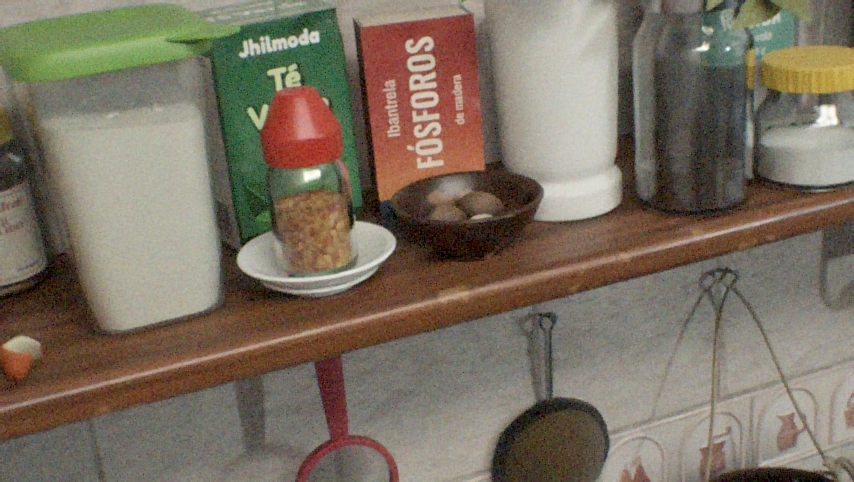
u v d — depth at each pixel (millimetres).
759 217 647
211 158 646
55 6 637
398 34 633
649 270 626
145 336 565
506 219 589
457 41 640
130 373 534
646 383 885
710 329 892
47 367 542
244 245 644
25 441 711
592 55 626
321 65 636
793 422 959
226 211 649
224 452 766
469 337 810
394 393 802
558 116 635
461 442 837
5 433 518
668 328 876
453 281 595
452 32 638
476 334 812
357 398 791
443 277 600
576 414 846
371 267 576
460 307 588
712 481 926
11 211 609
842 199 664
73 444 724
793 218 653
